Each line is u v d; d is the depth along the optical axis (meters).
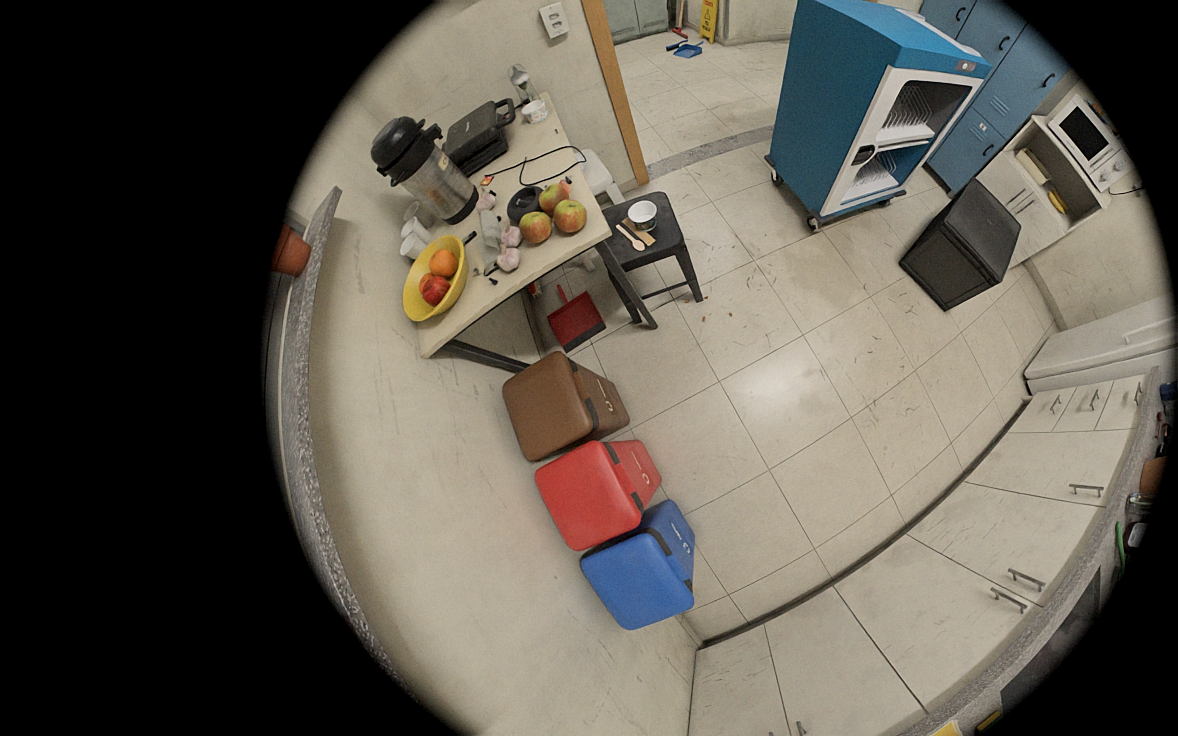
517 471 0.699
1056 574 0.346
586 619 0.567
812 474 1.171
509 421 0.780
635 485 0.816
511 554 0.501
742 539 1.112
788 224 1.428
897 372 1.265
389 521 0.268
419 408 0.454
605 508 0.687
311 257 0.187
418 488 0.364
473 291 0.541
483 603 0.348
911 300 1.346
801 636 0.756
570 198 0.590
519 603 0.426
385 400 0.367
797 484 1.163
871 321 1.318
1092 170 0.554
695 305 1.327
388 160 0.313
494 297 0.536
